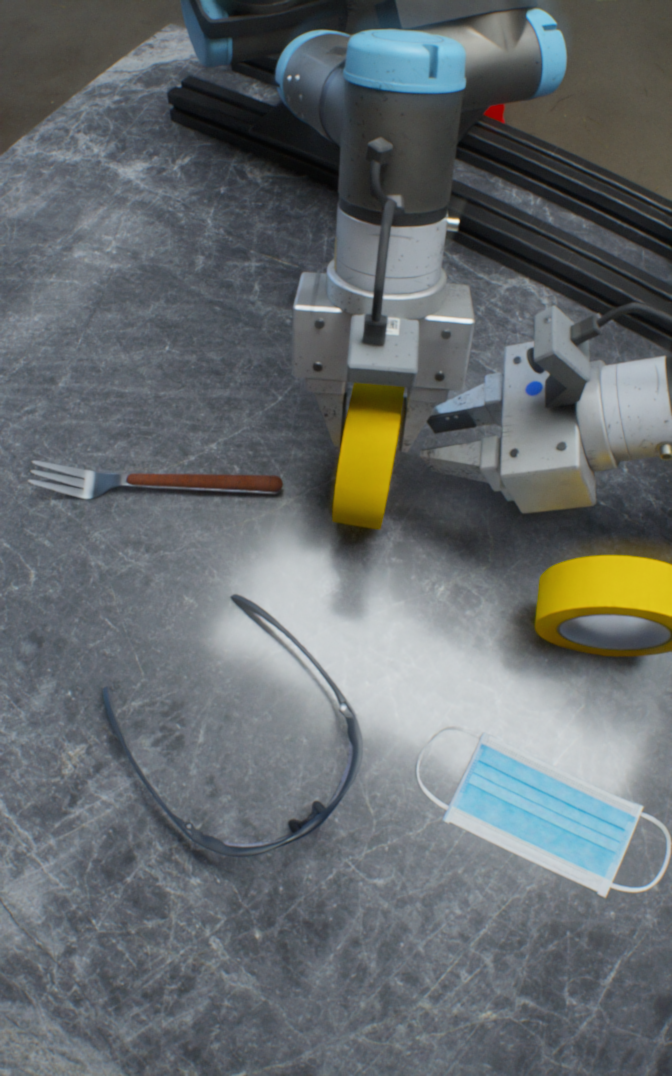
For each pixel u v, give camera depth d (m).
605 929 0.488
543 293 0.713
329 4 0.563
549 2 2.151
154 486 0.610
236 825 0.517
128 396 0.658
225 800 0.524
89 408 0.653
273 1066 0.449
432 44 0.354
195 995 0.468
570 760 0.538
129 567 0.594
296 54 0.448
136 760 0.534
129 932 0.484
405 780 0.532
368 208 0.407
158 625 0.576
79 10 2.097
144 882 0.499
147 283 0.710
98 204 0.754
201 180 0.769
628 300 0.670
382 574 0.596
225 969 0.476
